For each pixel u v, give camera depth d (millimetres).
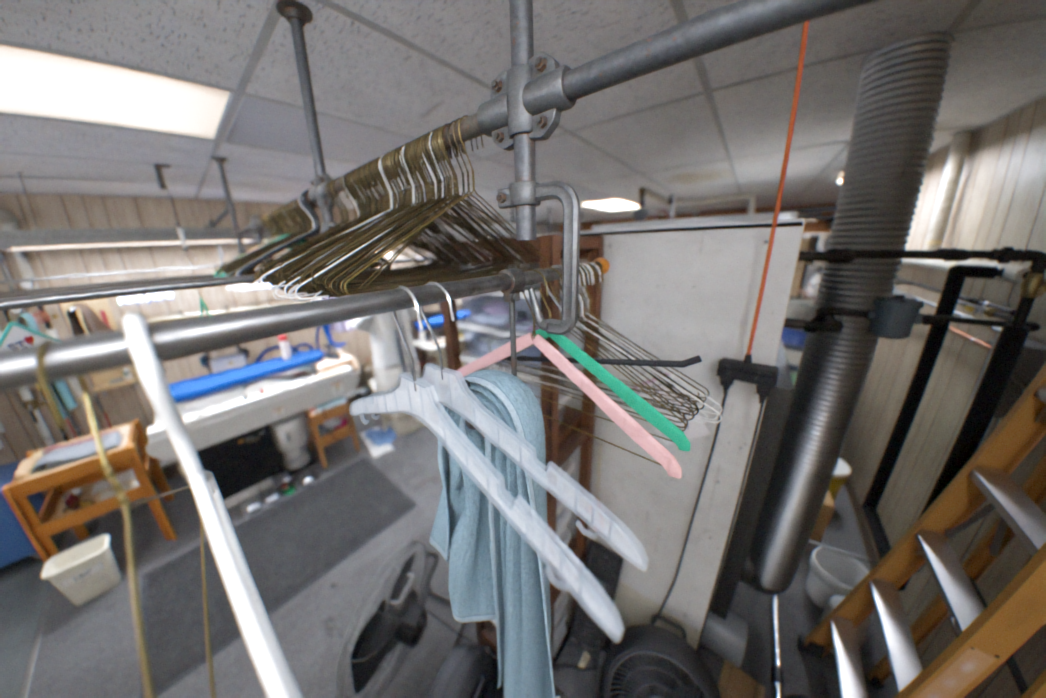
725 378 673
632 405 403
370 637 1134
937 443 1332
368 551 1916
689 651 840
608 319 907
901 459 1596
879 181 852
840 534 1849
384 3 646
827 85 1015
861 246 912
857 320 953
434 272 565
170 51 730
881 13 662
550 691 490
